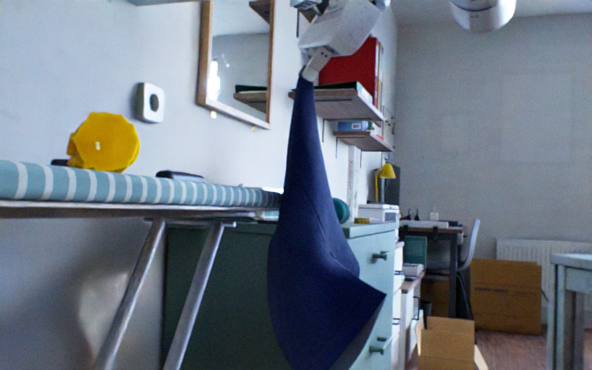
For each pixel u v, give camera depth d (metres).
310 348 0.693
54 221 0.963
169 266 1.289
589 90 4.380
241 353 1.223
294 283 0.718
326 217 0.774
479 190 4.600
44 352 0.949
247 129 1.758
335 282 0.722
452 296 3.456
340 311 0.702
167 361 0.754
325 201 0.781
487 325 4.061
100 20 1.066
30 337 0.918
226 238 1.247
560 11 4.406
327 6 0.787
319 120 2.551
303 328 0.701
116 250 1.132
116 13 1.112
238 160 1.698
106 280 1.104
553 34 4.480
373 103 2.421
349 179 1.778
